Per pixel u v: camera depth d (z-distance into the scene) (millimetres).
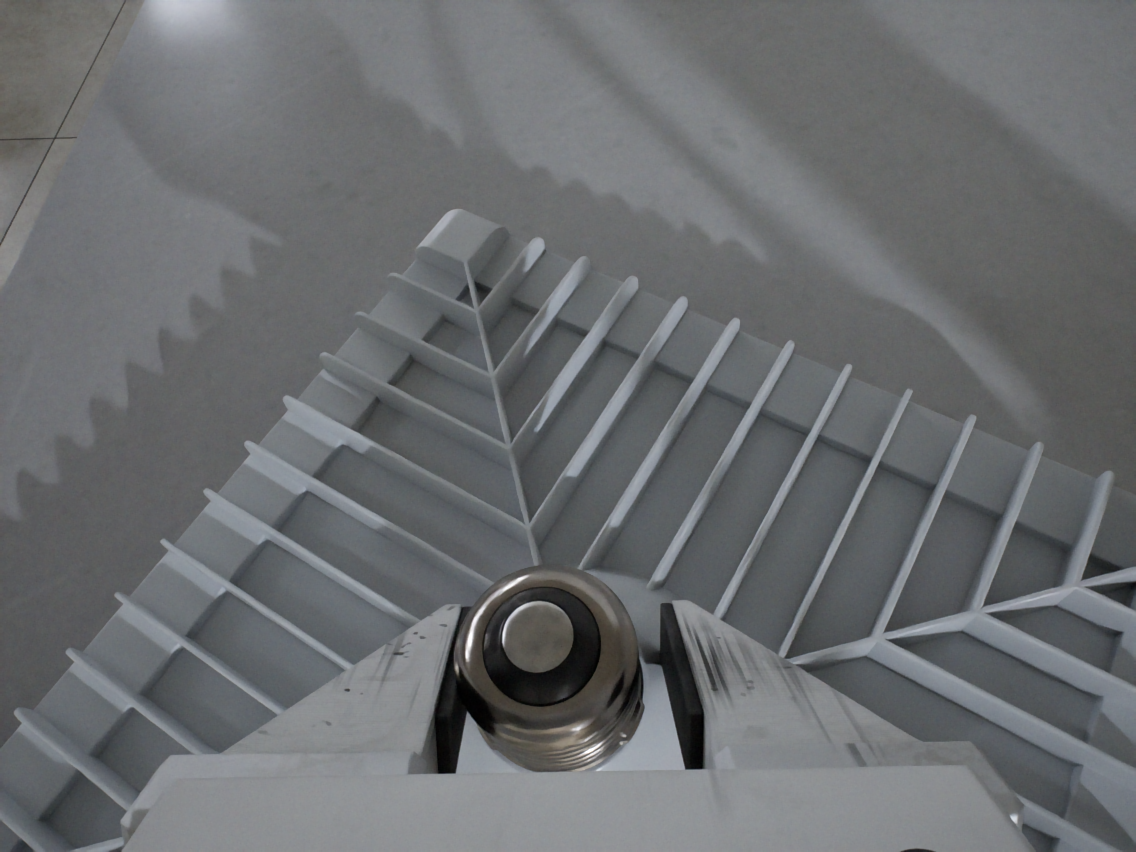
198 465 245
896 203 269
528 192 287
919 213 266
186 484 242
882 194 271
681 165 286
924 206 267
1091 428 224
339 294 272
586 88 310
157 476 245
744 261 263
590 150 294
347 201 293
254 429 250
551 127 302
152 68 341
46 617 226
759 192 277
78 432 255
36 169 1678
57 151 1699
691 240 269
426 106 314
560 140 298
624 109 303
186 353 266
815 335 247
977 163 274
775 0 325
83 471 248
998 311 245
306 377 257
